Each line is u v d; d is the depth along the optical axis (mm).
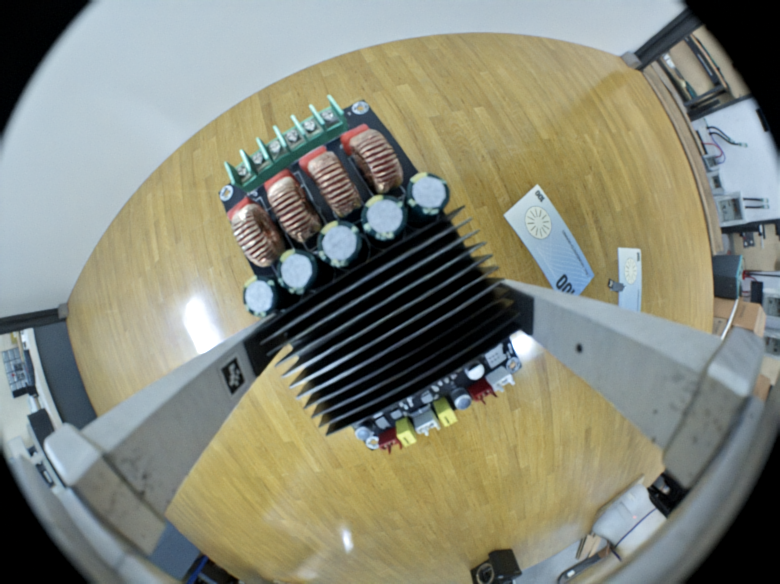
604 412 267
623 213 241
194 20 77
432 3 160
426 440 274
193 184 254
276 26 144
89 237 233
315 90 240
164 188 255
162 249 263
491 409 268
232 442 285
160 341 275
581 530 301
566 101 229
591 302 56
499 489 281
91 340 288
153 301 270
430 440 274
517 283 92
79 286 279
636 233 242
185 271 264
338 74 237
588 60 211
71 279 256
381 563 308
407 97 239
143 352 279
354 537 298
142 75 95
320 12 146
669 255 241
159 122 179
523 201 246
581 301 58
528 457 275
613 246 246
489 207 249
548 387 265
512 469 277
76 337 294
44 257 131
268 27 141
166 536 872
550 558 1220
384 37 218
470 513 287
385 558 305
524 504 285
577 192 242
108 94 75
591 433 270
